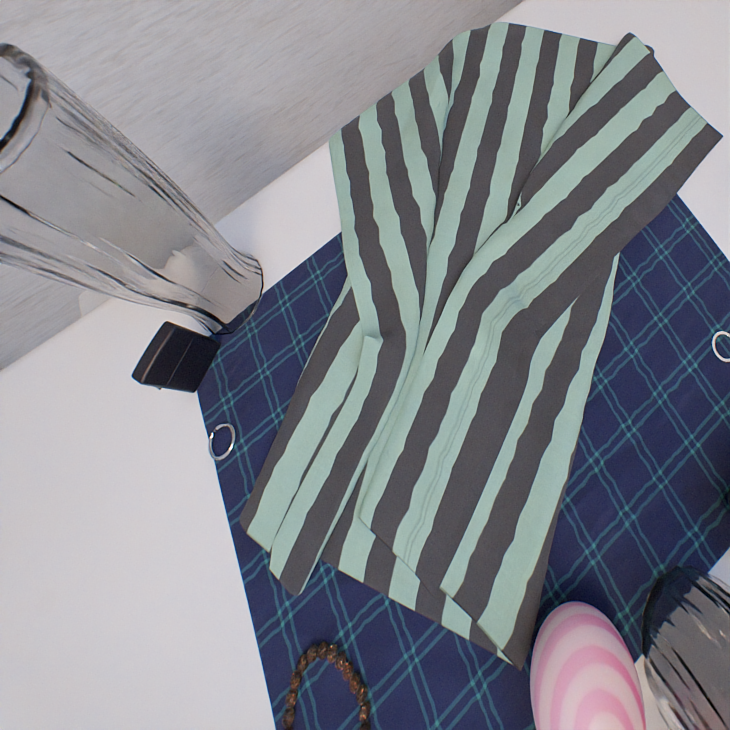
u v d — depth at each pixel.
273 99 0.500
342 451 0.307
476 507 0.293
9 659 0.289
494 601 0.271
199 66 0.421
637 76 0.399
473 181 0.387
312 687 0.269
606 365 0.325
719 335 0.327
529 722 0.256
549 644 0.236
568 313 0.335
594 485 0.297
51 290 0.484
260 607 0.285
